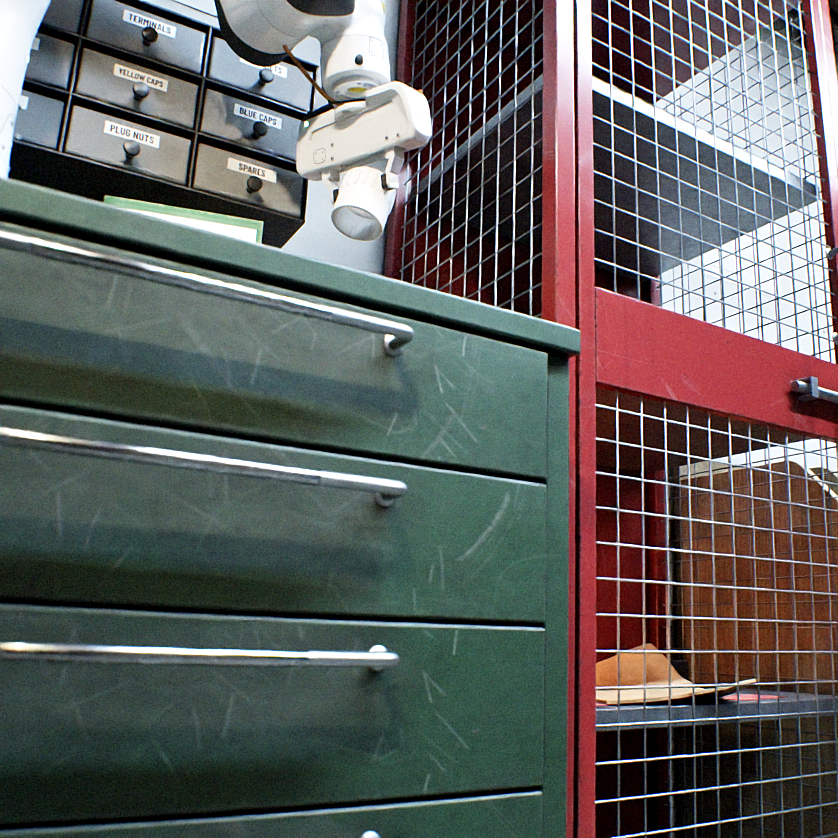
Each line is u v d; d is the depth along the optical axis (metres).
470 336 0.750
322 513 0.646
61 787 0.518
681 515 1.645
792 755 1.278
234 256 0.639
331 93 1.077
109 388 0.577
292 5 0.963
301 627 0.622
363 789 0.626
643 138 1.099
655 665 1.246
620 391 1.001
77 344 0.569
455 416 0.727
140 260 0.603
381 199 1.035
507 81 1.610
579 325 0.969
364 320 0.650
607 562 1.538
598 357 0.975
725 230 1.477
